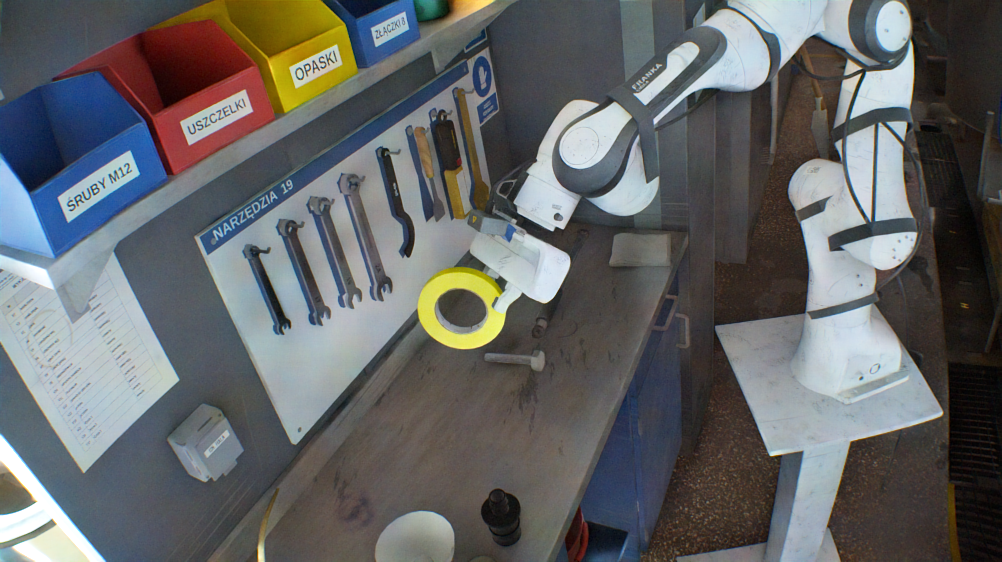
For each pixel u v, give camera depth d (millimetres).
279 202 1068
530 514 1057
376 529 1078
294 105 784
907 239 884
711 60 754
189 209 928
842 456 1227
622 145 763
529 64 1666
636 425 1547
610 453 1623
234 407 1038
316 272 1163
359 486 1164
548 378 1325
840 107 923
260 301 1053
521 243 909
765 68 791
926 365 2307
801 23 770
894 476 1928
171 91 820
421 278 1470
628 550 1821
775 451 1038
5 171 501
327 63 827
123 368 846
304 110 790
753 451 2160
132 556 851
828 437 1037
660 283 1542
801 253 3082
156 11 832
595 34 1550
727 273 3044
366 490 1154
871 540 1750
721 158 2854
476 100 1633
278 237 1074
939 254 2869
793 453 1279
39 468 714
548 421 1225
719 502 2015
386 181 1319
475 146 1593
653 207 1733
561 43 1599
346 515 1112
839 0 778
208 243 950
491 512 996
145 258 869
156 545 897
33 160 676
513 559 991
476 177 1614
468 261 1655
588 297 1541
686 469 2147
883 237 886
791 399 1124
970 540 1822
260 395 1087
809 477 1256
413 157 1395
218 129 689
